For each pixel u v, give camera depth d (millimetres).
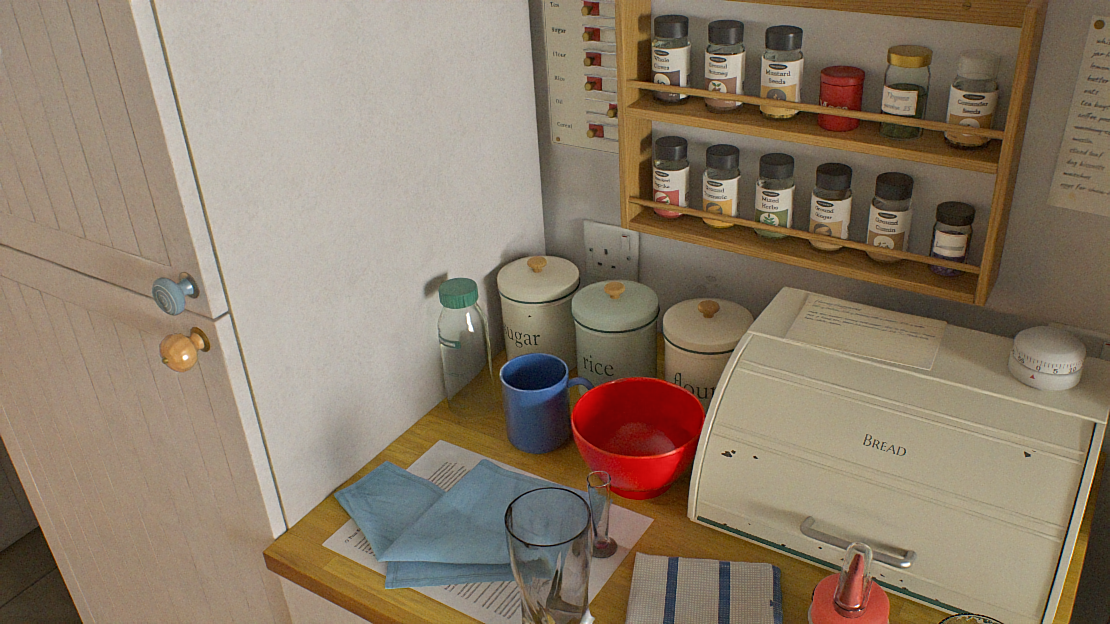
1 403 1340
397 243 1131
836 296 1221
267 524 1062
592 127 1289
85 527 1379
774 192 1139
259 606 1175
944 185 1082
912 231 1127
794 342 1040
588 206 1369
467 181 1219
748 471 992
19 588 2277
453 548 1018
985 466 896
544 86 1315
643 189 1266
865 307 1091
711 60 1105
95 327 1072
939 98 1041
